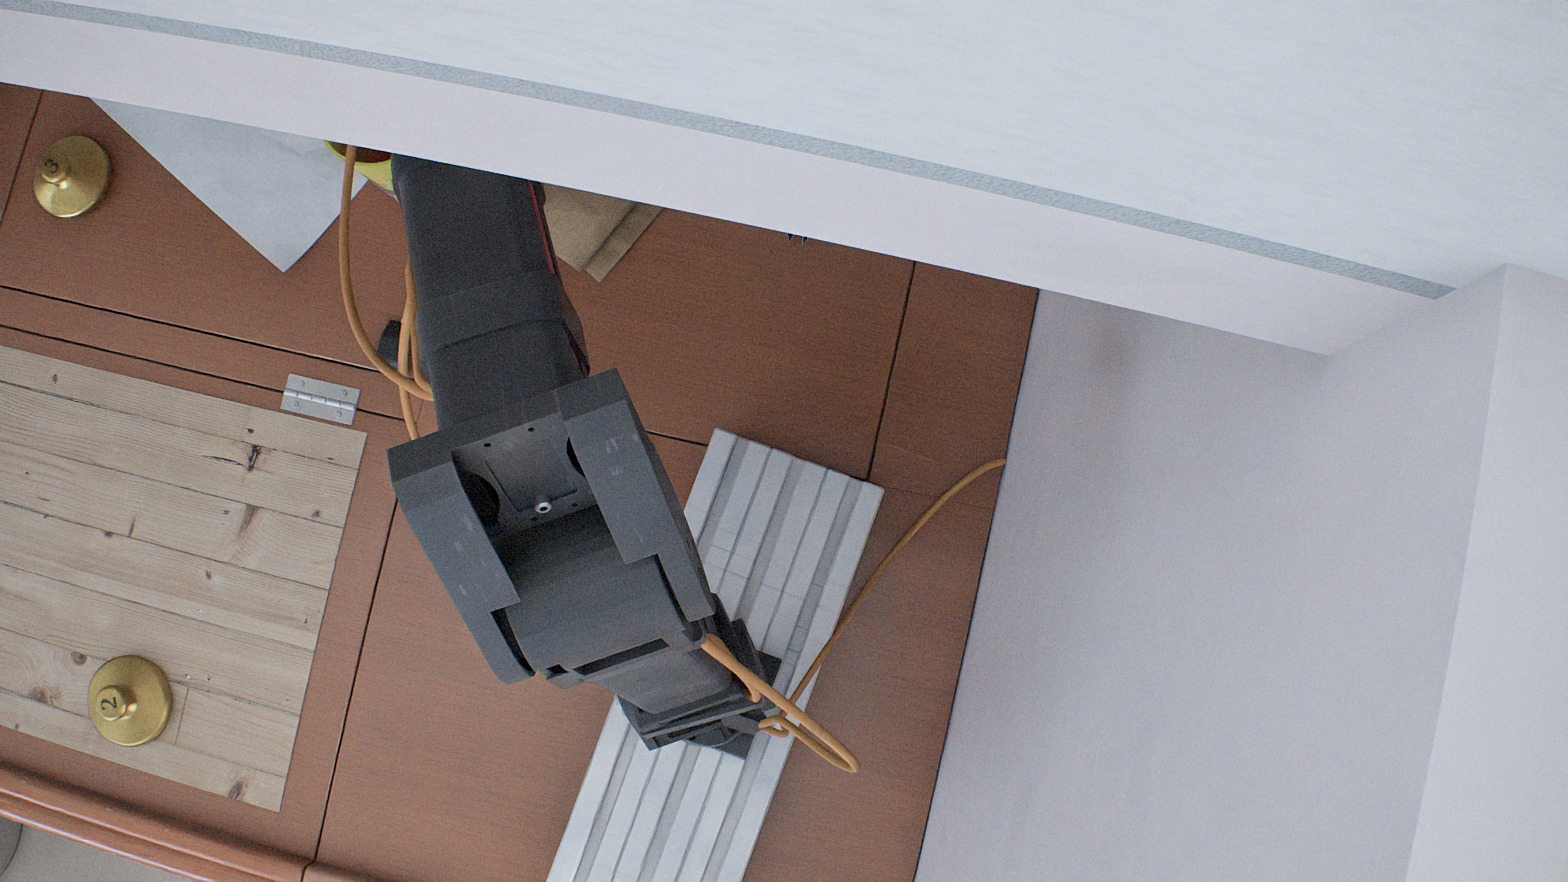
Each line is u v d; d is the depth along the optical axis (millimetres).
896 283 951
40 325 954
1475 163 194
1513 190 199
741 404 941
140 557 930
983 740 743
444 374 476
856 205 290
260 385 947
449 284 500
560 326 486
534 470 475
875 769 909
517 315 481
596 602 489
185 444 940
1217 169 223
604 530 494
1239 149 213
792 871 901
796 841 904
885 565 911
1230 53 181
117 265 959
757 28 210
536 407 454
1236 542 362
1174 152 221
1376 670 251
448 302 488
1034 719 604
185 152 968
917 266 952
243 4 244
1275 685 305
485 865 903
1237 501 369
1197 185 233
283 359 948
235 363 948
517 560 493
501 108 276
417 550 930
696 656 610
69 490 937
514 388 466
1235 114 200
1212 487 398
